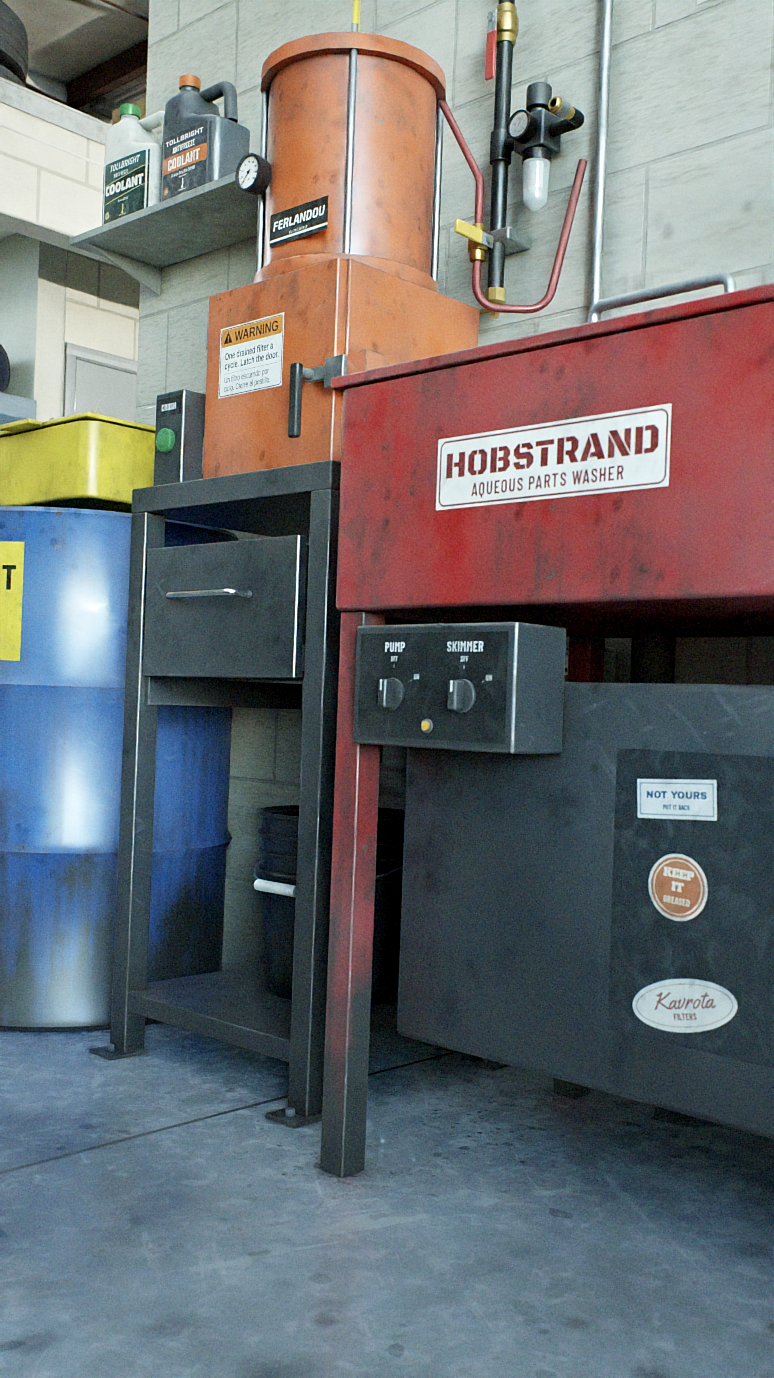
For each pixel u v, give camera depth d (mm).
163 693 2059
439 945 1542
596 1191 1534
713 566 1220
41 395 5611
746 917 1271
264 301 1982
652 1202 1507
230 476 1902
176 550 1977
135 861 2042
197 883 2320
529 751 1384
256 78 2667
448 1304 1230
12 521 2177
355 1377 1092
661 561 1258
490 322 2219
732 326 1215
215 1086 1891
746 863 1273
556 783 1433
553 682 1412
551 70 2148
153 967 2239
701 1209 1492
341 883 1560
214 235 2655
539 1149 1672
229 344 2035
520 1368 1118
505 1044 1470
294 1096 1764
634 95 2034
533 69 2174
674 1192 1541
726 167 1919
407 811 1585
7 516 2179
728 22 1926
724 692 1296
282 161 2007
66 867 2169
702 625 1595
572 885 1414
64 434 2210
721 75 1931
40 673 2168
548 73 2152
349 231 1946
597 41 2086
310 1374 1094
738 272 1899
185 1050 2079
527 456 1374
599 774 1394
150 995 2019
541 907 1441
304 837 1768
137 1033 2052
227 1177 1534
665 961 1331
